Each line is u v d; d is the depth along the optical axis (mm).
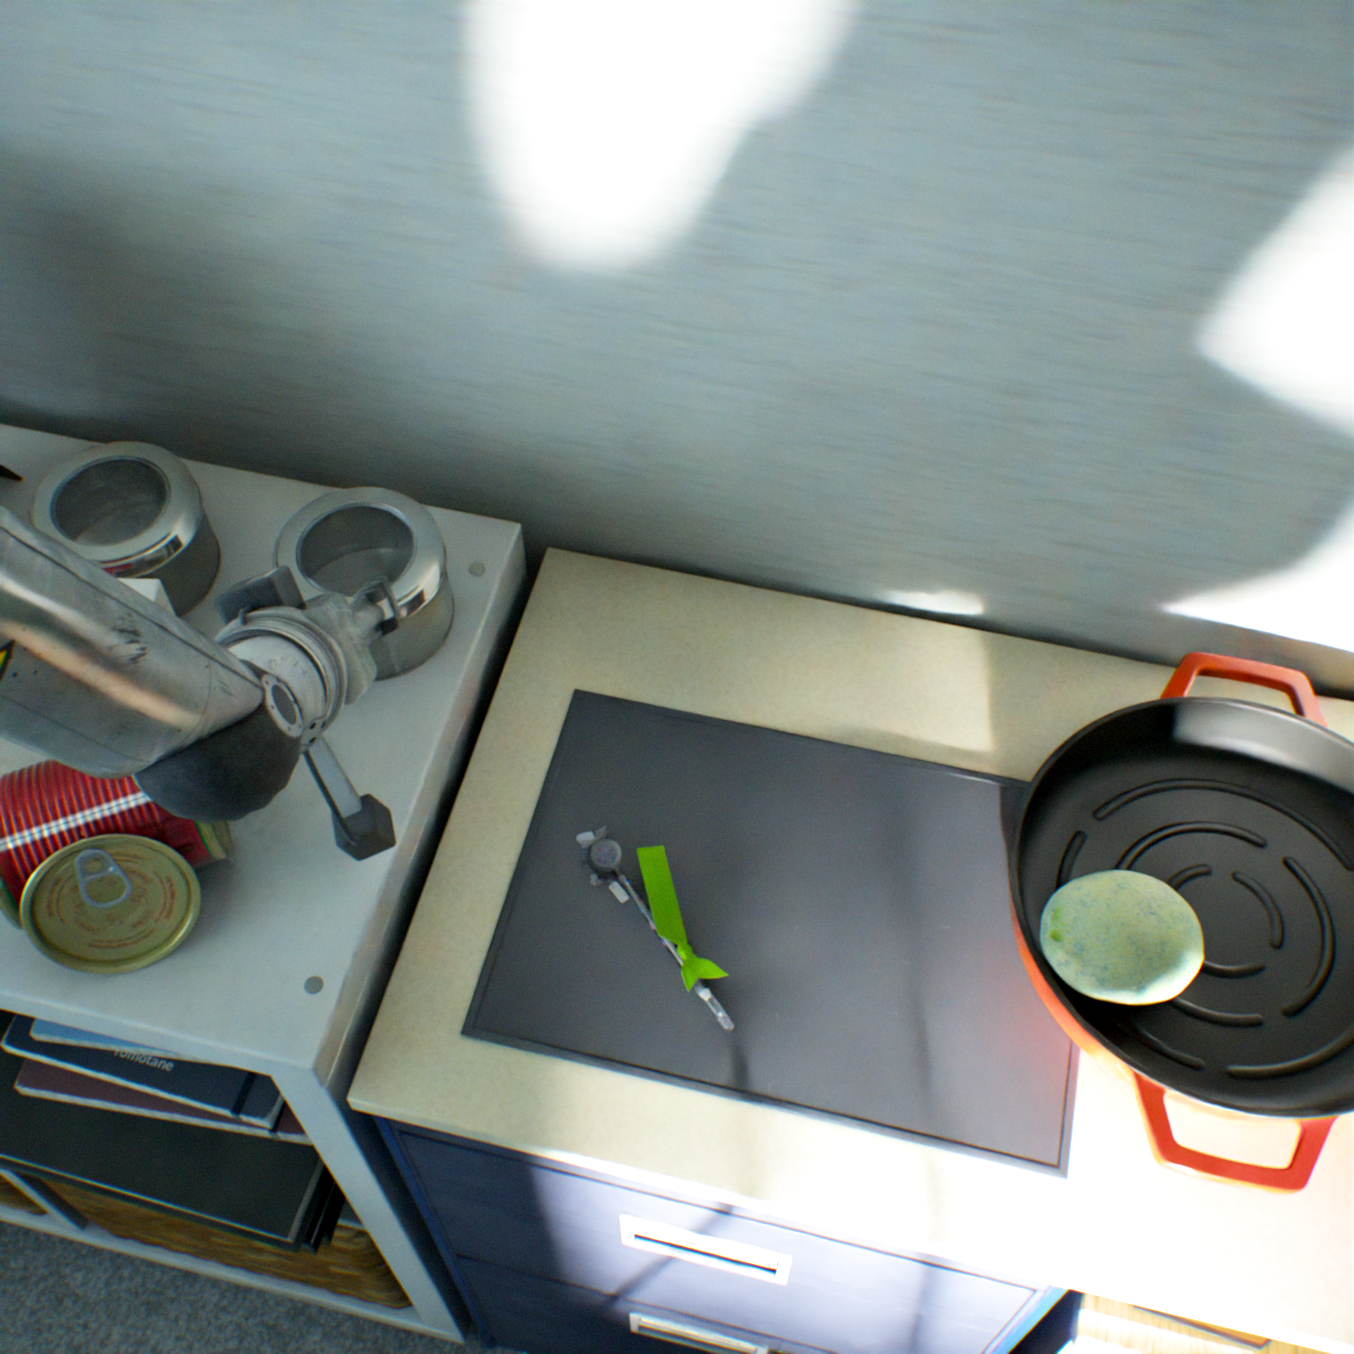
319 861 901
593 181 822
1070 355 840
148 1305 1496
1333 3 650
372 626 836
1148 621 1005
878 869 938
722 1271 1000
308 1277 1397
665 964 905
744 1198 834
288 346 989
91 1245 1528
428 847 971
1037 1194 833
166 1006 852
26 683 527
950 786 969
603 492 1032
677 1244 987
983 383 871
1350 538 900
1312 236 743
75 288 993
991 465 923
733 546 1046
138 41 819
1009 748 986
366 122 826
